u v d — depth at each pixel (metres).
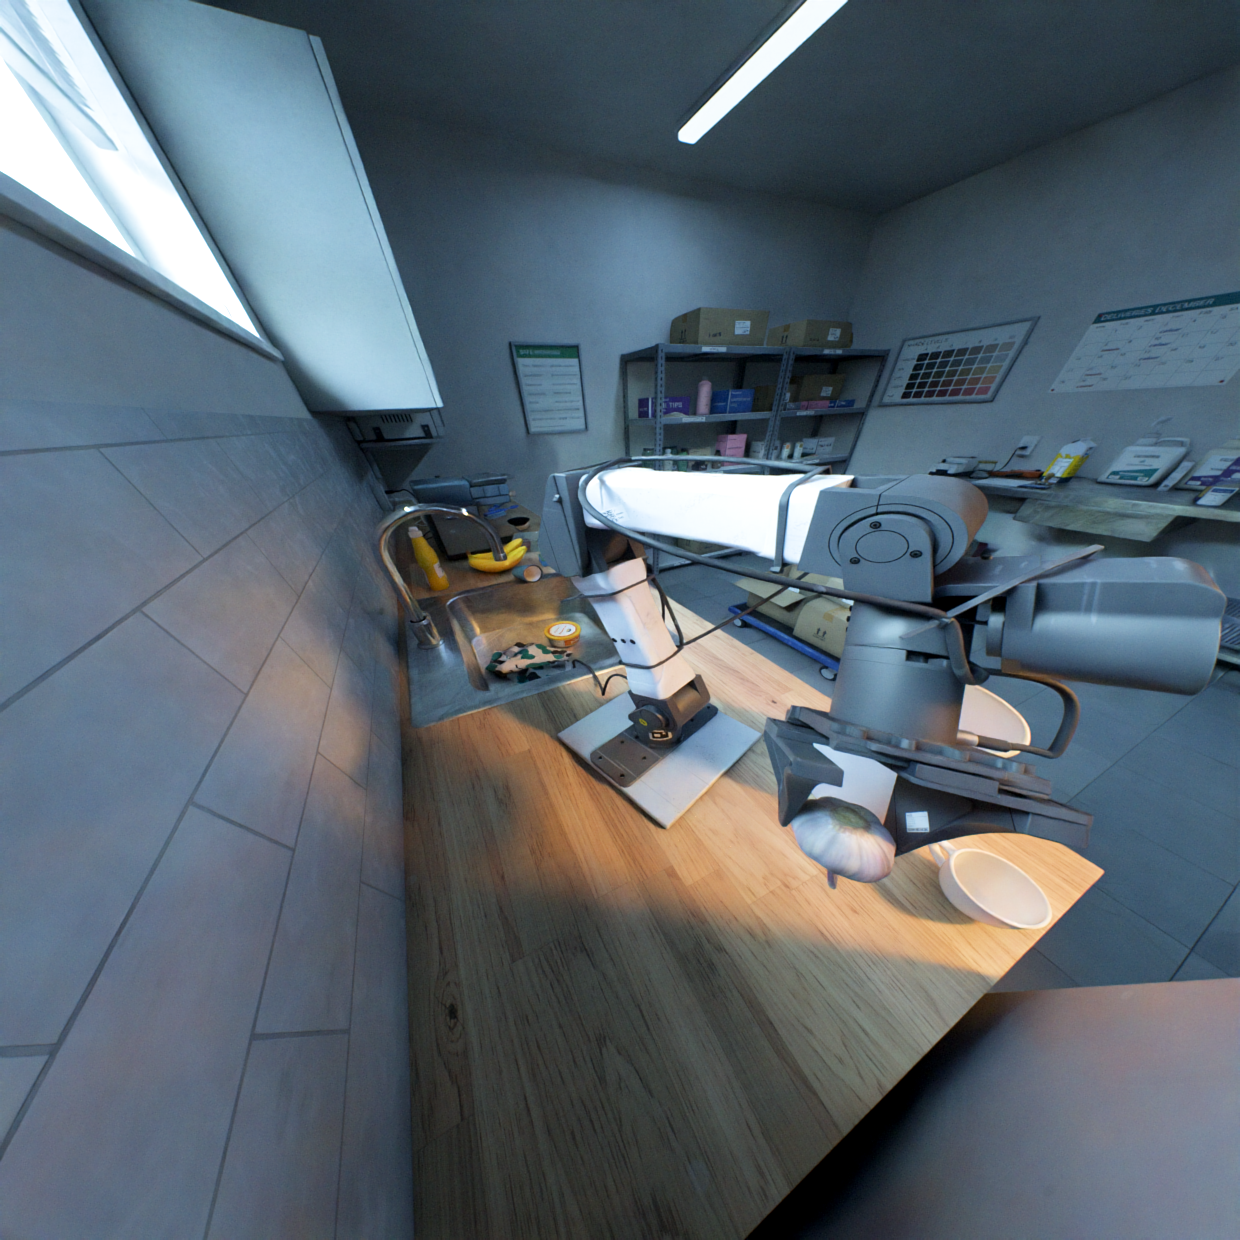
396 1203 0.210
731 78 1.292
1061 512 1.766
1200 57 1.337
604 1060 0.267
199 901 0.175
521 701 0.609
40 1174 0.103
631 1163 0.230
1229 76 1.386
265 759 0.257
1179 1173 0.138
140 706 0.187
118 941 0.140
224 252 0.741
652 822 0.421
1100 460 1.976
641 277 2.056
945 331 2.290
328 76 0.674
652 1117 0.245
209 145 0.666
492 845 0.405
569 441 2.434
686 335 2.092
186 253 0.670
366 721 0.452
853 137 1.658
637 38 1.173
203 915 0.174
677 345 1.967
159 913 0.157
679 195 1.911
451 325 1.853
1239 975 0.817
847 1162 0.254
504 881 0.373
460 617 0.997
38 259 0.259
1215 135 1.443
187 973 0.158
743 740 0.506
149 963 0.147
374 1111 0.222
